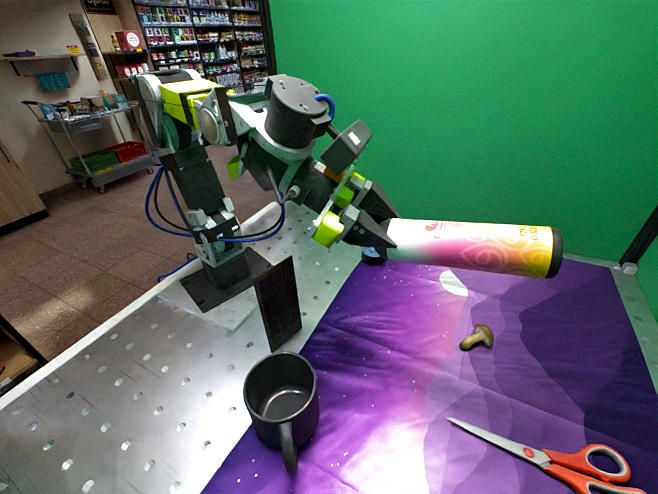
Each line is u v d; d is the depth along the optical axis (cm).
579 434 38.1
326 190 33.7
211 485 35.9
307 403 34.3
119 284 207.7
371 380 45.6
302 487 35.2
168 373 48.6
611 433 38.0
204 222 53.0
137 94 43.5
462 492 34.0
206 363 49.8
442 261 32.6
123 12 352.2
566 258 66.8
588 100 53.4
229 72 516.3
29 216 288.5
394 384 44.9
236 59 496.5
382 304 58.4
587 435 38.0
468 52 57.9
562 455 35.5
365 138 32.7
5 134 297.8
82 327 176.9
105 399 45.6
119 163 357.7
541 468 35.5
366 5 61.8
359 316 56.2
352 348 50.5
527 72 55.3
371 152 78.5
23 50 295.4
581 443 37.3
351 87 72.1
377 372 46.7
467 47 57.6
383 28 62.5
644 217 58.5
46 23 305.5
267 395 43.3
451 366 46.8
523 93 57.2
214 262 57.6
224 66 475.7
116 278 213.4
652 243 58.3
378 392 44.1
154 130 45.5
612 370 44.9
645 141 52.7
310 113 27.8
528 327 52.1
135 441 40.4
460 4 54.8
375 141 76.4
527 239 28.5
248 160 33.9
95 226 279.3
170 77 43.1
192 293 61.1
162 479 36.7
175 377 48.0
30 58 287.8
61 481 37.1
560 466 34.6
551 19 50.3
